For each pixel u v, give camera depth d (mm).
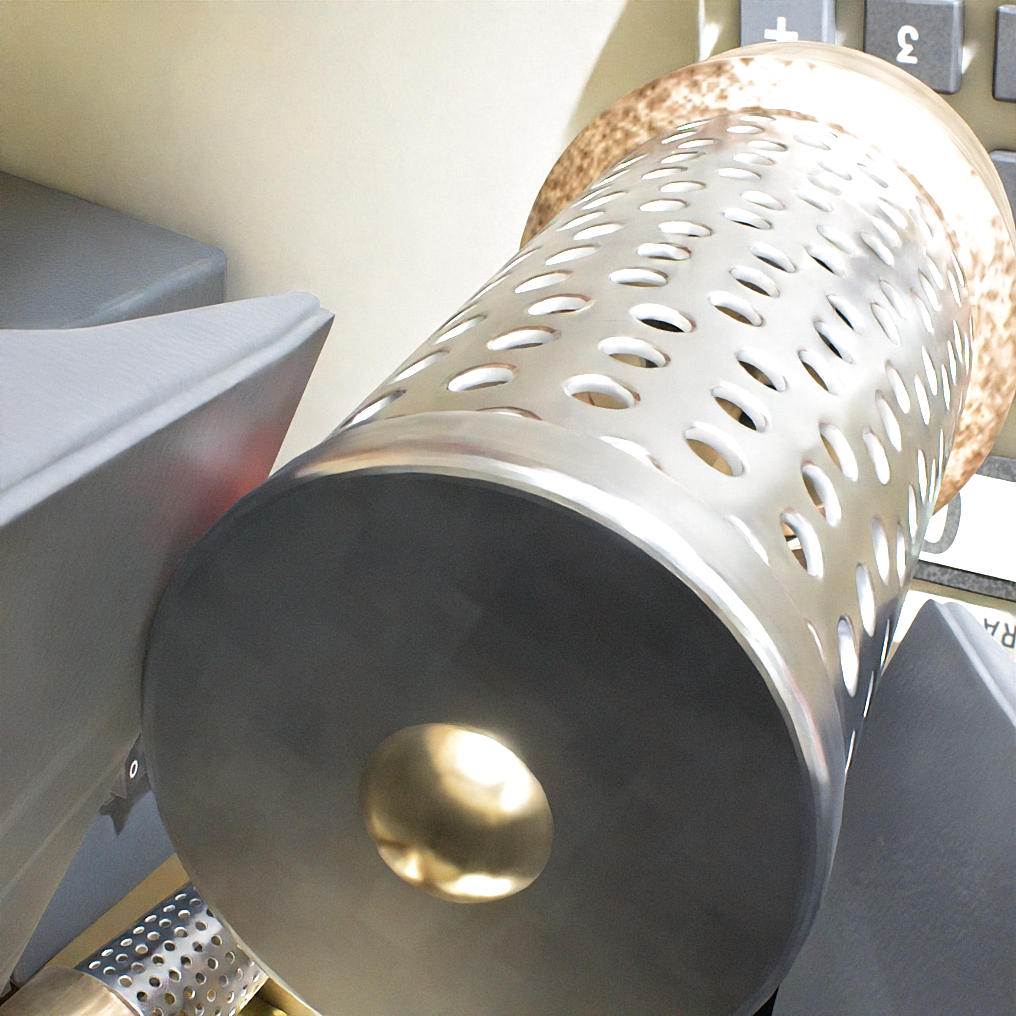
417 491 60
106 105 361
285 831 69
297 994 73
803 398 79
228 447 69
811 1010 78
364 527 62
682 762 61
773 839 61
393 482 61
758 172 111
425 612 62
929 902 71
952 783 74
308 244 345
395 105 316
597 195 111
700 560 59
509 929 67
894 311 101
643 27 278
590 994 67
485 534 60
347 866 69
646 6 275
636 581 59
